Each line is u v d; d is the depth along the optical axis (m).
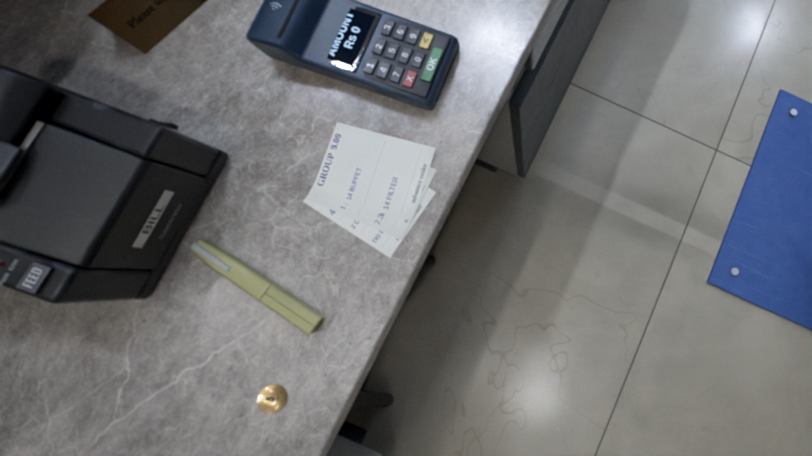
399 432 1.204
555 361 1.270
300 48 0.528
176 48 0.553
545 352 1.272
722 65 1.472
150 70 0.546
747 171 1.418
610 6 1.471
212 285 0.511
